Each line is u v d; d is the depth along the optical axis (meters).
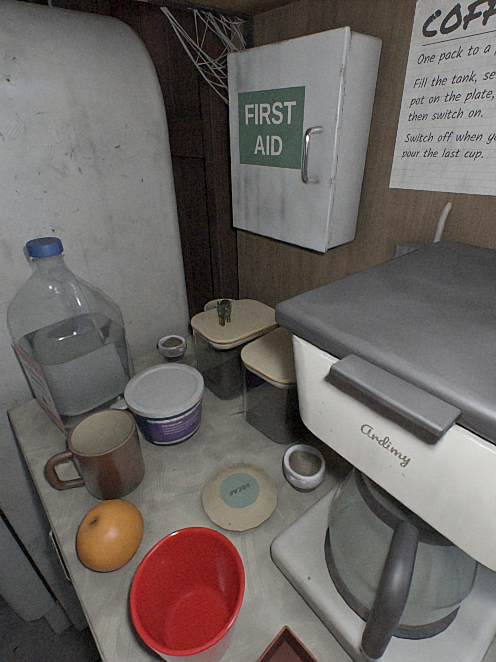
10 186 0.530
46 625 1.084
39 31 0.513
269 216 0.590
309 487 0.444
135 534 0.381
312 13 0.499
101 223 0.636
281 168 0.535
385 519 0.265
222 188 0.835
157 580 0.331
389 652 0.297
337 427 0.233
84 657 1.018
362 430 0.208
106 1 1.036
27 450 0.538
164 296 0.784
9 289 0.581
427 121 0.436
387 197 0.508
